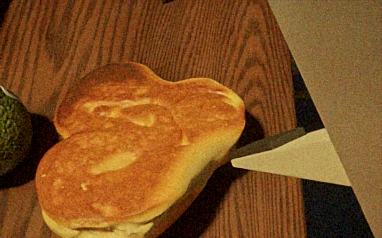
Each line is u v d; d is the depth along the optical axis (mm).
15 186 383
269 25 460
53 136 408
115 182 311
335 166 77
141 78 381
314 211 1317
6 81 448
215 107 350
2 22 495
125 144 333
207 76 431
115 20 482
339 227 1285
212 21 470
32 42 474
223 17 472
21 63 459
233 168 376
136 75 384
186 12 480
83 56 458
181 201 315
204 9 480
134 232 297
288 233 343
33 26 487
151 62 446
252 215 353
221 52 446
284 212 352
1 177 389
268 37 452
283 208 354
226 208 357
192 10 481
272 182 366
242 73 430
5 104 348
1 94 350
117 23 480
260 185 366
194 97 362
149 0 495
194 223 353
